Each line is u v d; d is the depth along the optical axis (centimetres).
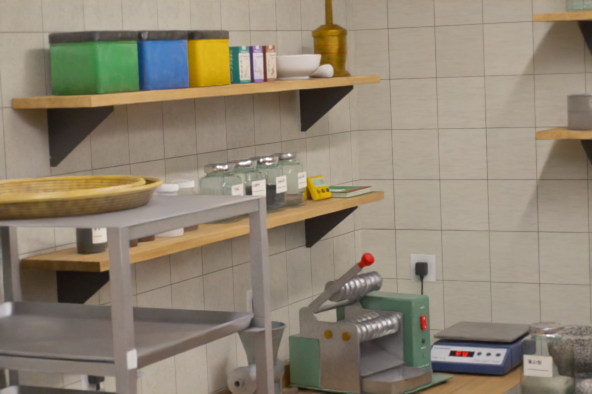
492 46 433.0
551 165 428.7
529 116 430.1
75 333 272.7
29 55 309.2
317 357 397.6
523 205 433.8
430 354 410.0
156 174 353.4
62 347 259.6
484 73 435.0
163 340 262.2
